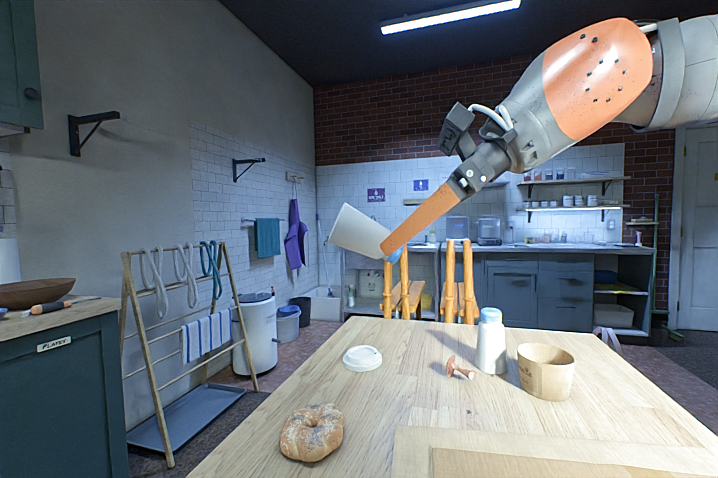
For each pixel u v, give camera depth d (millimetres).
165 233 2020
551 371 457
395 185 3913
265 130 3096
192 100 2230
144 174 1883
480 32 2977
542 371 463
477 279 3134
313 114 4160
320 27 2850
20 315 973
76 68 1544
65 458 1027
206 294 2354
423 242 3858
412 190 3855
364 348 634
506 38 3085
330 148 4135
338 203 4153
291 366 2532
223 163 2530
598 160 3269
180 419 1872
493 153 404
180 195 2131
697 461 343
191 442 1680
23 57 1091
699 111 393
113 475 1165
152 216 1932
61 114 1484
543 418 428
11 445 902
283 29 2869
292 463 357
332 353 650
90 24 1603
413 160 3828
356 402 474
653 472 324
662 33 392
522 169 412
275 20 2738
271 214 3197
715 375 2263
